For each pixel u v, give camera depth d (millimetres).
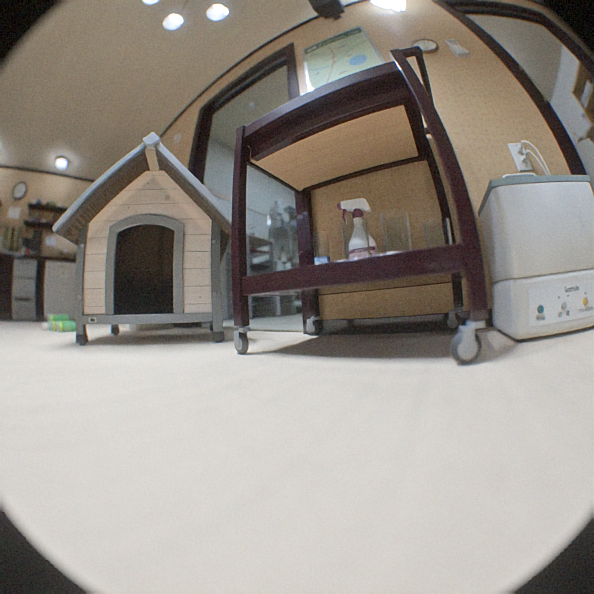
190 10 720
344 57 867
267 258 3392
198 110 1743
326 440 177
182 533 62
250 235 2554
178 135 1859
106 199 648
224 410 247
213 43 1166
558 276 273
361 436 177
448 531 51
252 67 1318
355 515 84
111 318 649
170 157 656
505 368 243
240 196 611
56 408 147
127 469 104
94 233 650
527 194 310
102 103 1346
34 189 1681
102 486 74
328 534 72
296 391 312
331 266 454
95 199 585
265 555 56
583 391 88
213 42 1154
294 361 498
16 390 127
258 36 1183
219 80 1615
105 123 1662
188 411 235
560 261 269
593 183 337
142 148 612
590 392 77
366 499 97
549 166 412
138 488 88
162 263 1090
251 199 3197
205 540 61
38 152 1356
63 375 262
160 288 1070
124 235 981
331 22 927
